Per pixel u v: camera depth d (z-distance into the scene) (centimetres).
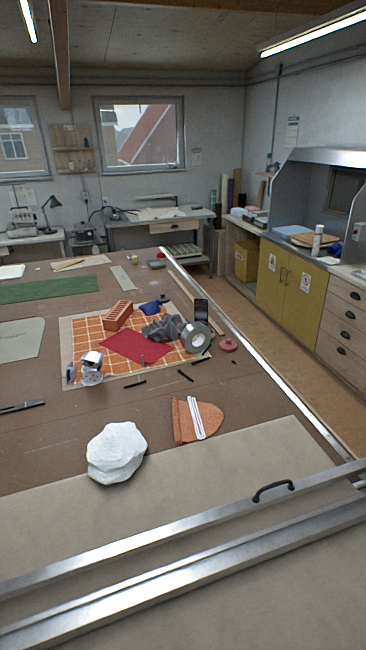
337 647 70.0
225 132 458.5
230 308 398.6
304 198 346.5
